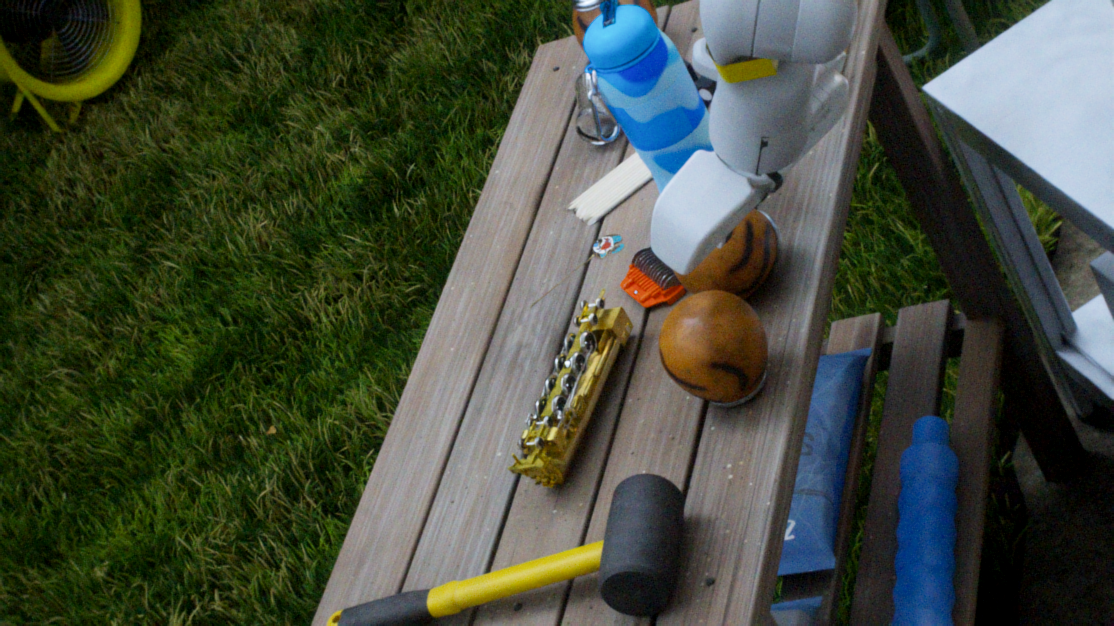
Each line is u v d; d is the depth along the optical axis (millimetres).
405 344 3262
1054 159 1980
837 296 2858
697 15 2104
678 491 1521
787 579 2091
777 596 2486
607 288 1819
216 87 4300
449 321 1902
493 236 1976
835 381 2184
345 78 4029
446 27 4078
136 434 3470
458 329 1885
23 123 4748
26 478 3463
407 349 3249
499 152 2091
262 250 3637
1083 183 1933
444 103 3726
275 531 3027
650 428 1644
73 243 4154
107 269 3954
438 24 4106
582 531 1592
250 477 3223
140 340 3722
